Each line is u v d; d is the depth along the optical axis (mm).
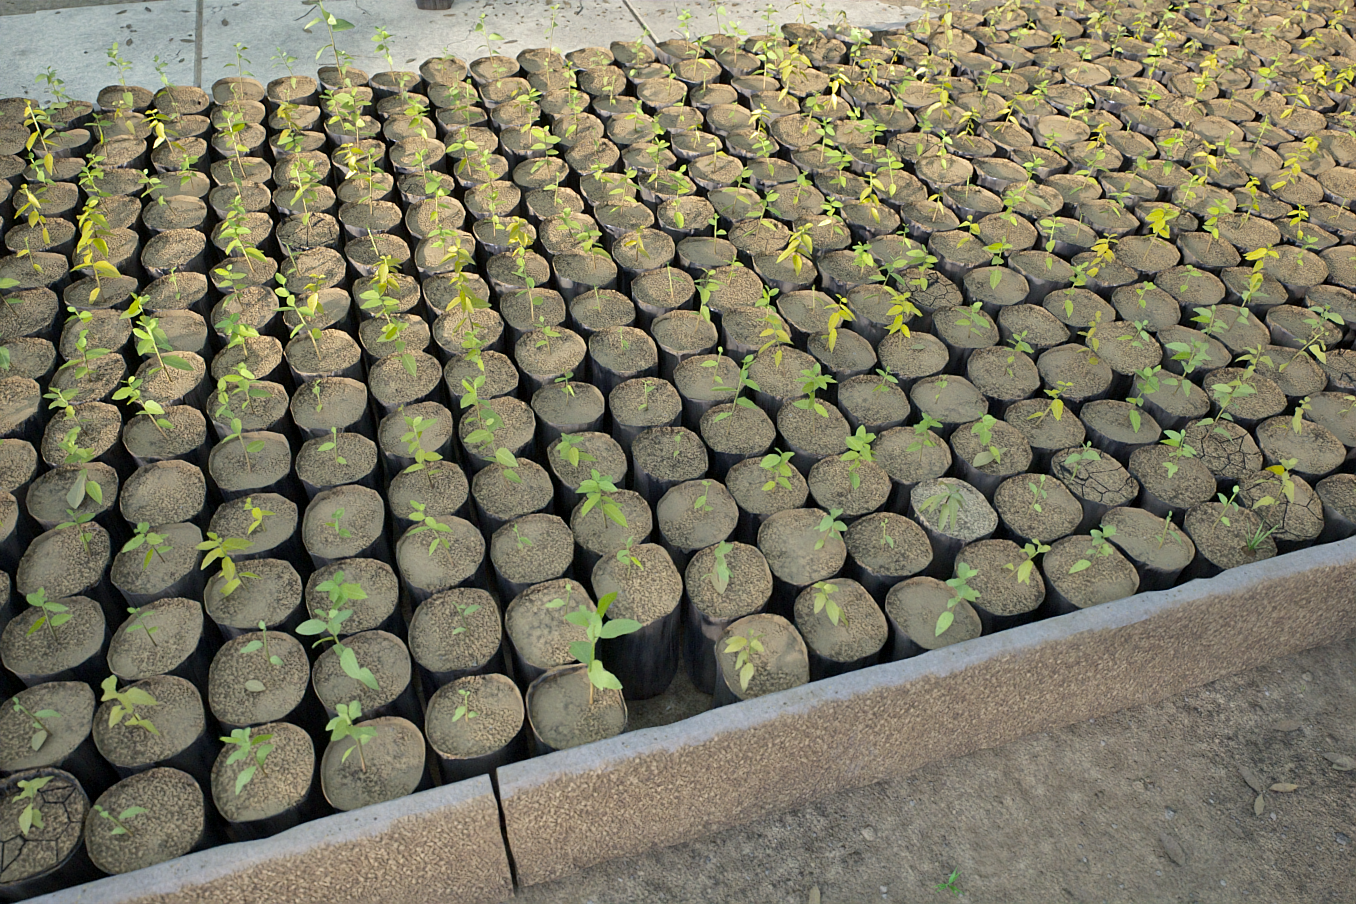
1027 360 1778
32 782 1132
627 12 3376
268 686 1280
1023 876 1325
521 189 2195
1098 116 2517
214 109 2358
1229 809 1403
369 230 2002
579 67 2608
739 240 2070
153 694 1255
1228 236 2118
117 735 1205
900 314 1878
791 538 1467
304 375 1688
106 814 1066
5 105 2348
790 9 3446
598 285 1900
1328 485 1599
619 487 1561
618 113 2403
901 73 2661
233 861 1072
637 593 1388
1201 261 2037
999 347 1797
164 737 1210
